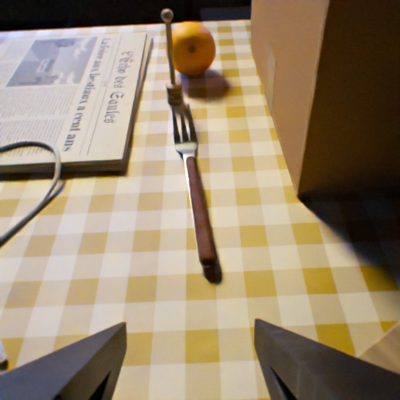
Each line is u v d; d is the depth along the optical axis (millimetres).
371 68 280
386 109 305
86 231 348
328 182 354
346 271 309
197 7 1531
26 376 87
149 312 291
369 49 270
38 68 539
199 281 308
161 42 609
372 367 90
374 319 280
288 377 103
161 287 305
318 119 307
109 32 643
